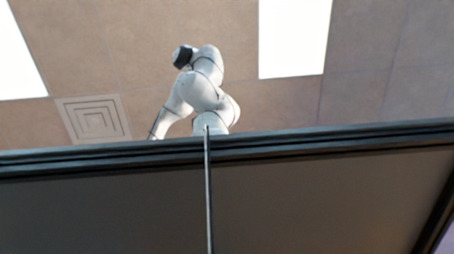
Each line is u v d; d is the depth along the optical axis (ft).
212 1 10.245
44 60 11.137
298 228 4.413
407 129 3.441
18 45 10.776
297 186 3.918
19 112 12.318
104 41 10.827
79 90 11.886
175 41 10.961
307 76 11.974
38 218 4.037
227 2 10.285
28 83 11.613
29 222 4.073
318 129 3.449
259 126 13.258
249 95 12.360
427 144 3.435
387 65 11.884
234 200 4.013
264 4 10.370
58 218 4.055
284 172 3.766
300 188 3.941
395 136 3.437
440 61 11.891
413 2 10.567
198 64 4.926
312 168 3.750
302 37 11.085
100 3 10.119
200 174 3.721
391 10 10.688
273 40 11.098
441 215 4.130
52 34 10.621
